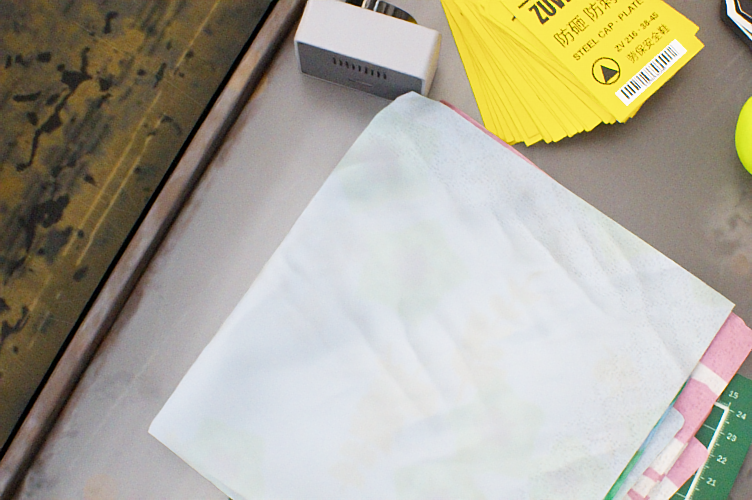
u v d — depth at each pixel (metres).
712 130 0.652
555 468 0.613
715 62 0.657
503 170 0.642
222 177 0.648
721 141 0.651
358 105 0.654
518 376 0.620
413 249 0.630
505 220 0.635
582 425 0.616
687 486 0.620
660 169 0.648
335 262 0.627
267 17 0.688
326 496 0.609
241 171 0.649
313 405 0.618
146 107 0.654
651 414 0.617
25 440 0.615
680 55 0.636
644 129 0.652
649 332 0.626
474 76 0.655
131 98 0.655
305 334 0.621
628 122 0.652
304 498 0.607
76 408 0.630
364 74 0.630
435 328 0.624
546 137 0.642
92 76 0.657
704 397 0.624
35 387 0.631
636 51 0.637
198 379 0.613
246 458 0.610
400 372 0.621
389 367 0.621
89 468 0.625
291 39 0.660
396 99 0.633
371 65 0.615
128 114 0.653
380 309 0.625
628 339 0.624
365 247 0.629
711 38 0.660
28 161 0.650
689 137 0.651
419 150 0.640
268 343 0.618
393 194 0.634
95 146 0.651
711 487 0.620
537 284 0.627
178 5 0.663
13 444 0.615
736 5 0.648
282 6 0.650
